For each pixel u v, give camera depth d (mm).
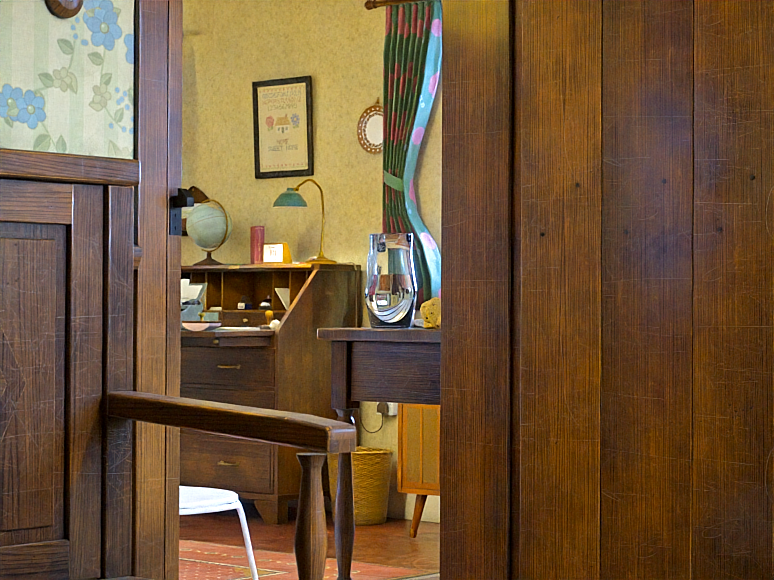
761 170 3198
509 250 3585
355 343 4123
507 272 3581
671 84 3312
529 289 3501
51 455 2606
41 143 2681
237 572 5858
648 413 3334
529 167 3505
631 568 3352
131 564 2805
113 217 2674
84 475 2644
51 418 2606
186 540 6661
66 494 2628
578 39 3439
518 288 3578
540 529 3478
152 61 2829
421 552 6406
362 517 7198
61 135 2708
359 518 7198
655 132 3332
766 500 3184
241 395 7348
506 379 3580
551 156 3473
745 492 3209
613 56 3390
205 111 8239
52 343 2608
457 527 3670
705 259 3265
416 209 7350
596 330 3406
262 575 5794
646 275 3340
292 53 7889
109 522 2666
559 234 3460
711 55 3262
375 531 7007
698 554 3266
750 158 3211
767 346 3186
